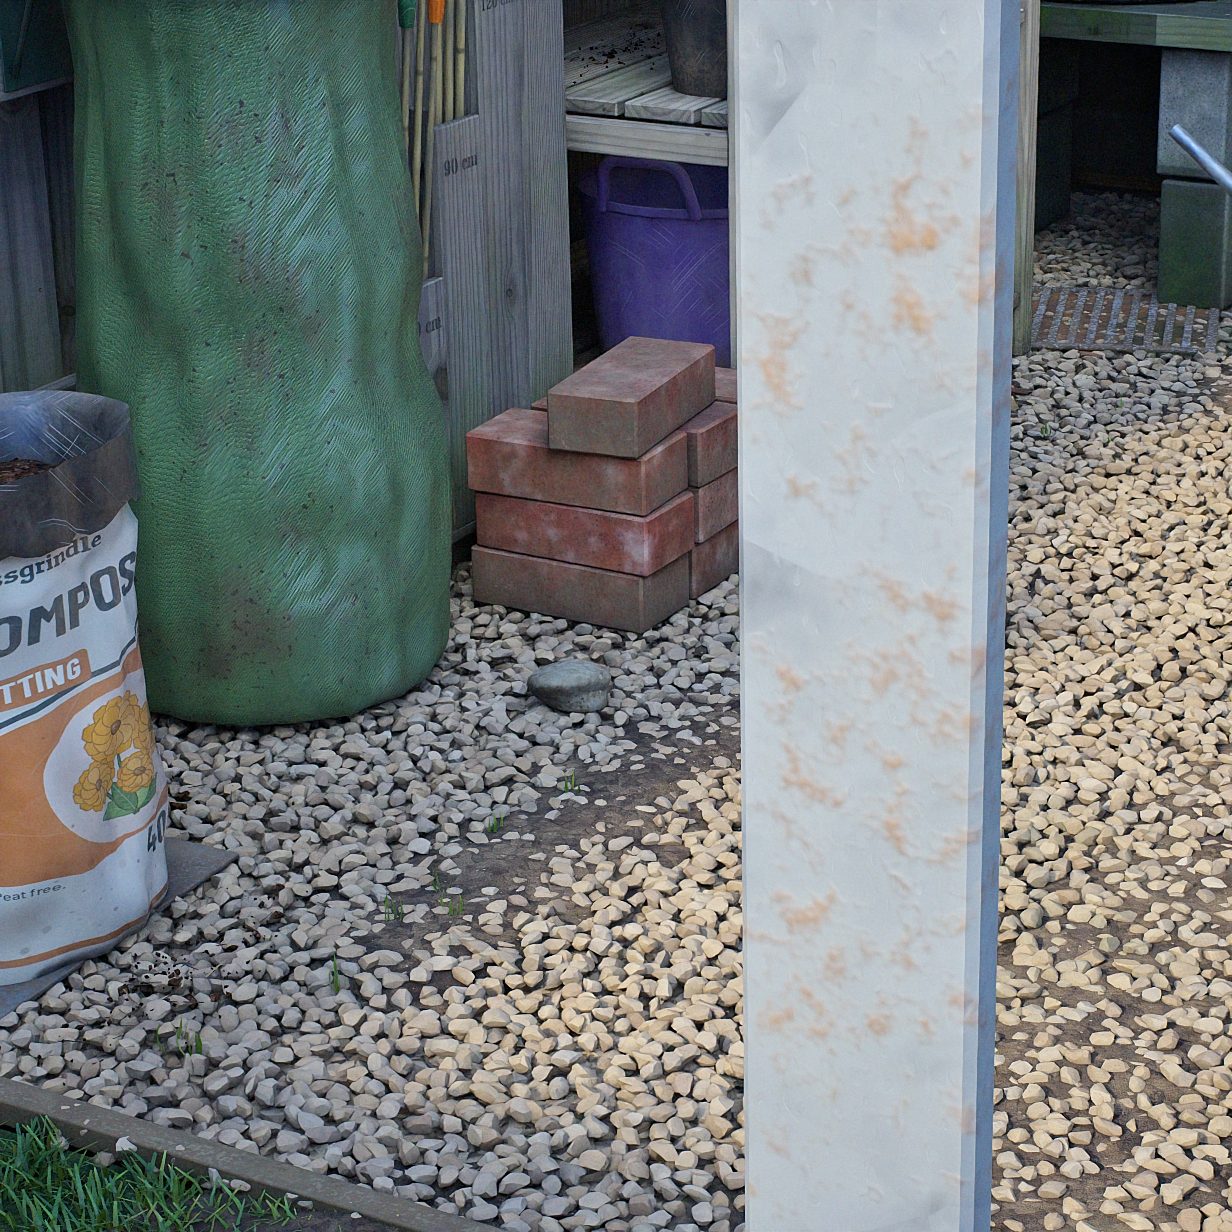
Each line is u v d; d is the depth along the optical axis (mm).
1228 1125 2281
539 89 3391
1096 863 2709
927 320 254
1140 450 3753
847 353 259
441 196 3255
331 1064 2406
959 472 257
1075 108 4969
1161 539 3470
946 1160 282
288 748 2963
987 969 276
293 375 2877
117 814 2562
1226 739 2947
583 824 2789
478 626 3288
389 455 2947
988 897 273
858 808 274
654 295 3625
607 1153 2288
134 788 2574
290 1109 2330
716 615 3270
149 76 2792
